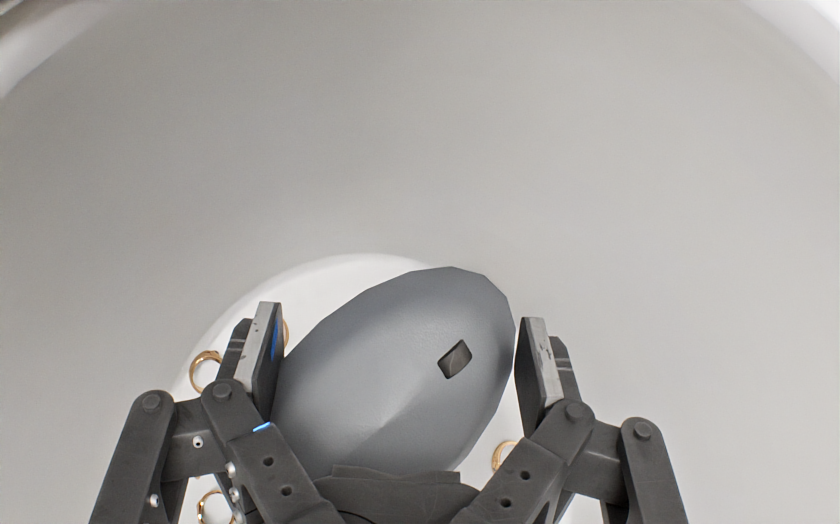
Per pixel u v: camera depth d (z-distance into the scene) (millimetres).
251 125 149
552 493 138
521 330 197
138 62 98
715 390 227
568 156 189
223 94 128
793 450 193
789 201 148
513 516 125
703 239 187
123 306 190
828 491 178
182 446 152
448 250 321
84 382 191
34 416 160
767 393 199
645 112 153
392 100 164
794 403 188
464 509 124
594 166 189
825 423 176
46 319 143
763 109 129
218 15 99
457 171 220
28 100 82
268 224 239
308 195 226
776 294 175
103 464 239
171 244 187
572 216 226
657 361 256
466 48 140
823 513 181
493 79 155
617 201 201
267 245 269
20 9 68
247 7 102
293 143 173
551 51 140
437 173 224
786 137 132
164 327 249
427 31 132
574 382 177
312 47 126
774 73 117
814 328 167
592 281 260
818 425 179
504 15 127
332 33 123
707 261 193
